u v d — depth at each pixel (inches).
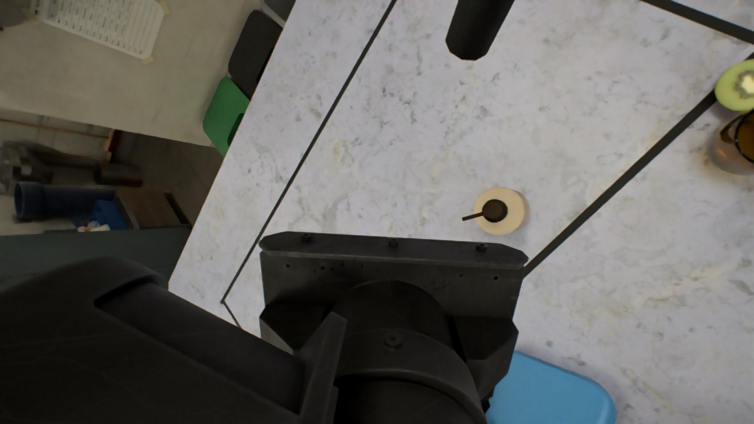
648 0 16.32
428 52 22.67
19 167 89.97
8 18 32.64
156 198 102.68
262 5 44.90
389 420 2.73
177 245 93.37
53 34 35.62
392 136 24.42
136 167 120.34
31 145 102.55
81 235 77.58
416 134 23.36
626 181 17.04
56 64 37.56
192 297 40.24
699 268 15.67
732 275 15.08
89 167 119.24
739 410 15.11
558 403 19.04
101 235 80.85
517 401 20.25
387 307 4.30
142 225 91.10
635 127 16.78
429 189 22.97
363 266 4.93
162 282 2.71
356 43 25.87
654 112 16.36
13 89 36.62
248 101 47.91
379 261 4.49
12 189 92.63
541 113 19.06
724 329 15.28
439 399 3.08
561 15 18.35
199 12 43.50
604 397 17.80
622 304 17.32
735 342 15.10
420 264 4.90
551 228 18.98
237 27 48.18
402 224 24.22
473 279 4.98
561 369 18.25
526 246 19.73
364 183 25.92
